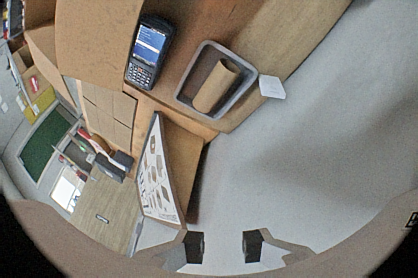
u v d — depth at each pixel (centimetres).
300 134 17.1
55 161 138.7
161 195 32.8
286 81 26.3
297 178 13.6
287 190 13.8
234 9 19.7
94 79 15.1
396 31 5.8
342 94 13.2
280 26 20.1
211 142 47.0
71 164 154.7
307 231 7.9
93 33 11.0
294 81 23.9
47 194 82.4
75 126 214.6
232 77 22.5
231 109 32.0
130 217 134.9
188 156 38.6
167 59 26.5
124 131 51.6
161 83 30.2
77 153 186.7
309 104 18.1
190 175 34.8
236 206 19.4
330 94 15.1
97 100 42.9
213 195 27.3
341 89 13.6
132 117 44.6
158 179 35.3
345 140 10.5
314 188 10.8
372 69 9.6
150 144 45.5
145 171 54.2
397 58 6.1
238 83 27.2
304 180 12.6
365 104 9.6
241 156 27.2
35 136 125.7
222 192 25.3
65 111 218.7
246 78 25.4
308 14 17.8
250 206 17.0
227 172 28.3
